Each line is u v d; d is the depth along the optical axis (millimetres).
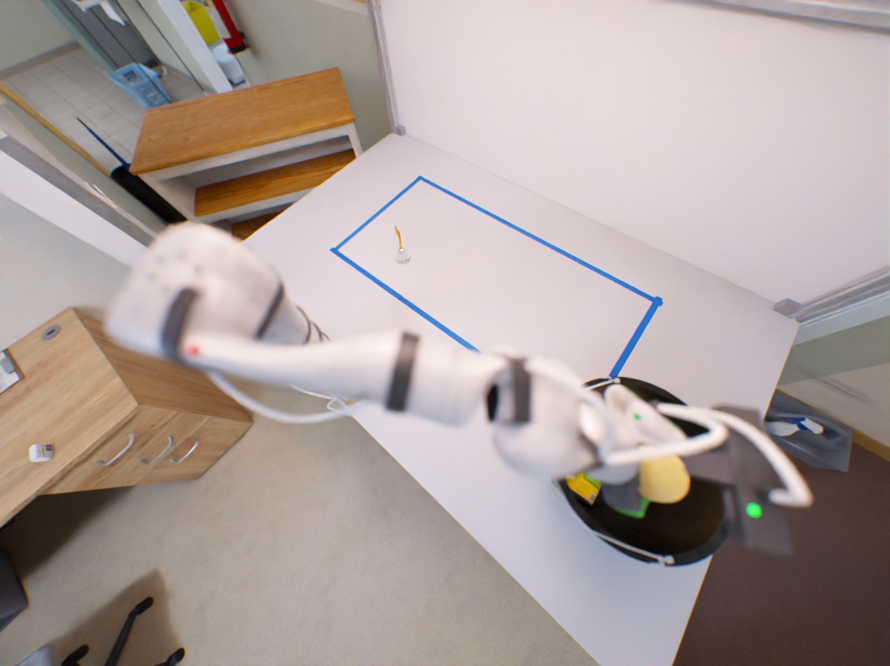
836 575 1283
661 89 745
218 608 1373
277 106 1634
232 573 1429
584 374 870
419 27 1038
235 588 1402
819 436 1428
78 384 1126
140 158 1494
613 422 200
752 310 925
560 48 819
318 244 1178
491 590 1334
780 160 701
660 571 661
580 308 969
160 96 3454
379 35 1130
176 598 1401
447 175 1311
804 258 805
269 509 1539
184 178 1789
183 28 2940
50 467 994
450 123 1250
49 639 1369
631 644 613
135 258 1166
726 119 709
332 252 1153
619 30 718
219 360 197
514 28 855
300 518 1511
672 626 621
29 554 1527
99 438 1030
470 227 1163
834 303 811
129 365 1266
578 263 1050
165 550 1491
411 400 214
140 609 1356
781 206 758
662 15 658
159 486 1628
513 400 213
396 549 1425
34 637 1376
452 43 1003
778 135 675
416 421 843
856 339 1172
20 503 951
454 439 814
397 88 1303
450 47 1017
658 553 474
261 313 244
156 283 193
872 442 1437
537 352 911
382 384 210
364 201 1272
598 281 1011
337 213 1250
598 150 944
